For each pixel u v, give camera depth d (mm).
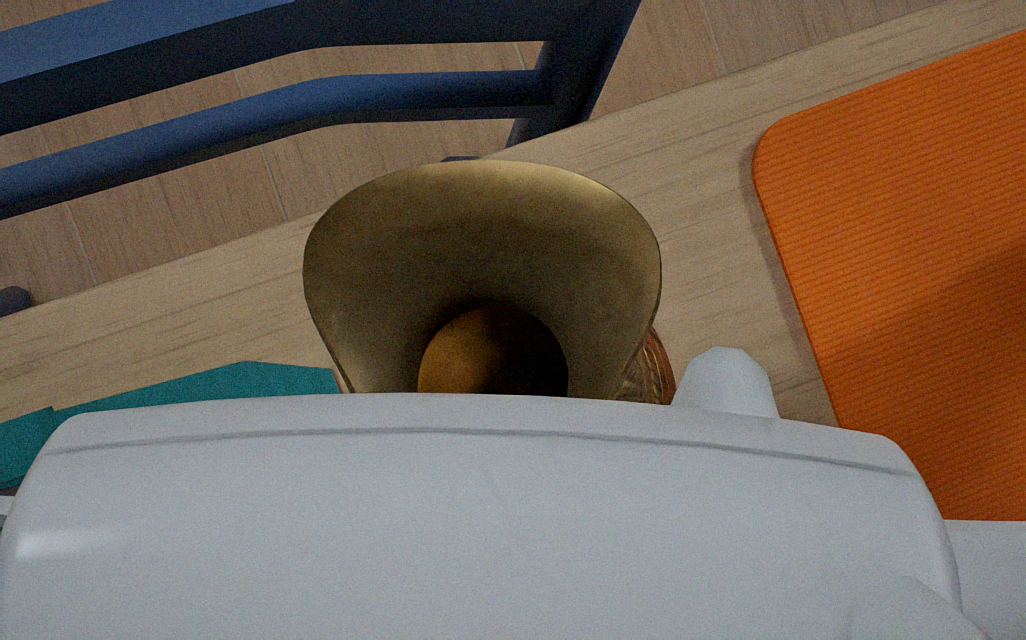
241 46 481
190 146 571
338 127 1234
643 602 94
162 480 96
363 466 96
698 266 496
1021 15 506
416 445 98
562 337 283
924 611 93
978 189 501
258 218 1228
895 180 498
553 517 95
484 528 94
